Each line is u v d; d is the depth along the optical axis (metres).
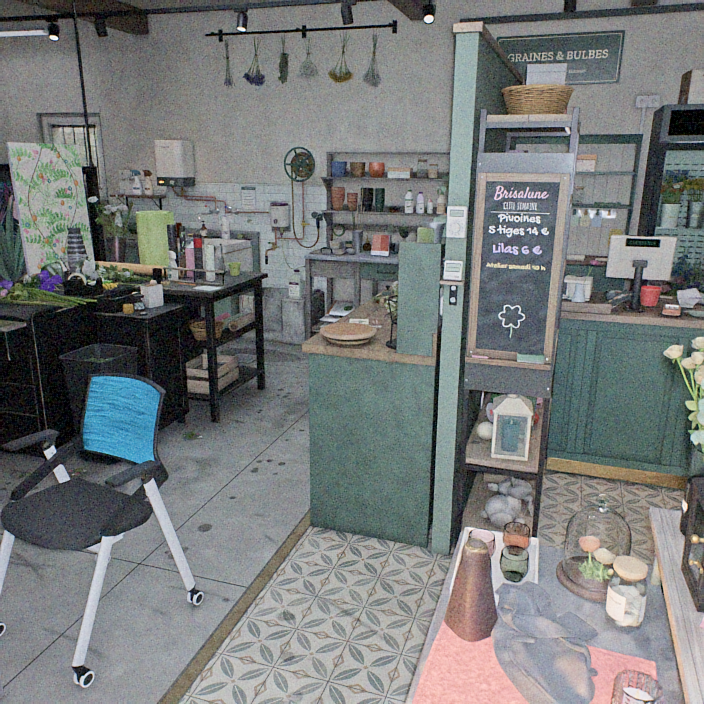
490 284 2.533
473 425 3.325
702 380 1.312
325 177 6.025
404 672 2.259
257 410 4.582
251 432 4.212
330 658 2.318
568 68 5.369
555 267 2.439
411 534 2.982
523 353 2.536
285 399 4.796
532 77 2.889
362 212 6.003
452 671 1.257
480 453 2.857
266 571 2.795
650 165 5.012
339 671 2.260
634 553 2.958
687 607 1.205
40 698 2.148
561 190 2.363
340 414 2.933
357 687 2.193
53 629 2.455
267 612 2.547
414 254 2.625
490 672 1.256
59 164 4.720
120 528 2.270
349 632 2.444
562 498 3.427
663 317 3.345
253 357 5.793
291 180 6.221
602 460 3.613
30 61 6.922
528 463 2.768
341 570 2.808
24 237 4.463
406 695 2.163
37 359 3.596
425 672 1.253
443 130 5.809
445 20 5.572
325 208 6.328
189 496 3.411
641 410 3.488
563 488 3.532
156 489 2.305
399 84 5.823
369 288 6.414
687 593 1.243
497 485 3.210
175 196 6.800
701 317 3.316
